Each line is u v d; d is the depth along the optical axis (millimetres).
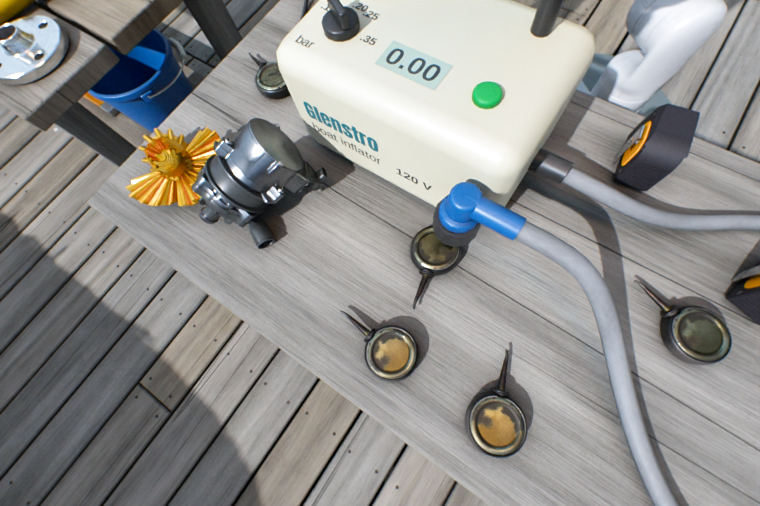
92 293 1102
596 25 1264
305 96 348
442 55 298
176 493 925
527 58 289
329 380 366
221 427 950
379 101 296
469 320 373
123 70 951
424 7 317
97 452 952
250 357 997
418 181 362
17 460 976
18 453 970
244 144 341
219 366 997
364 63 302
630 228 390
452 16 311
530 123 272
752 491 307
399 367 348
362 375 365
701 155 410
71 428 979
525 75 284
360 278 398
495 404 330
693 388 336
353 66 302
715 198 392
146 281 1099
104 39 514
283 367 981
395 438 901
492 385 352
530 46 293
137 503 905
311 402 946
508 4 310
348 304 390
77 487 929
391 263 401
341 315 387
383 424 350
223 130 481
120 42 512
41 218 1208
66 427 981
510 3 311
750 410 326
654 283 369
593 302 287
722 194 393
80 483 931
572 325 363
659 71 535
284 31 530
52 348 1056
